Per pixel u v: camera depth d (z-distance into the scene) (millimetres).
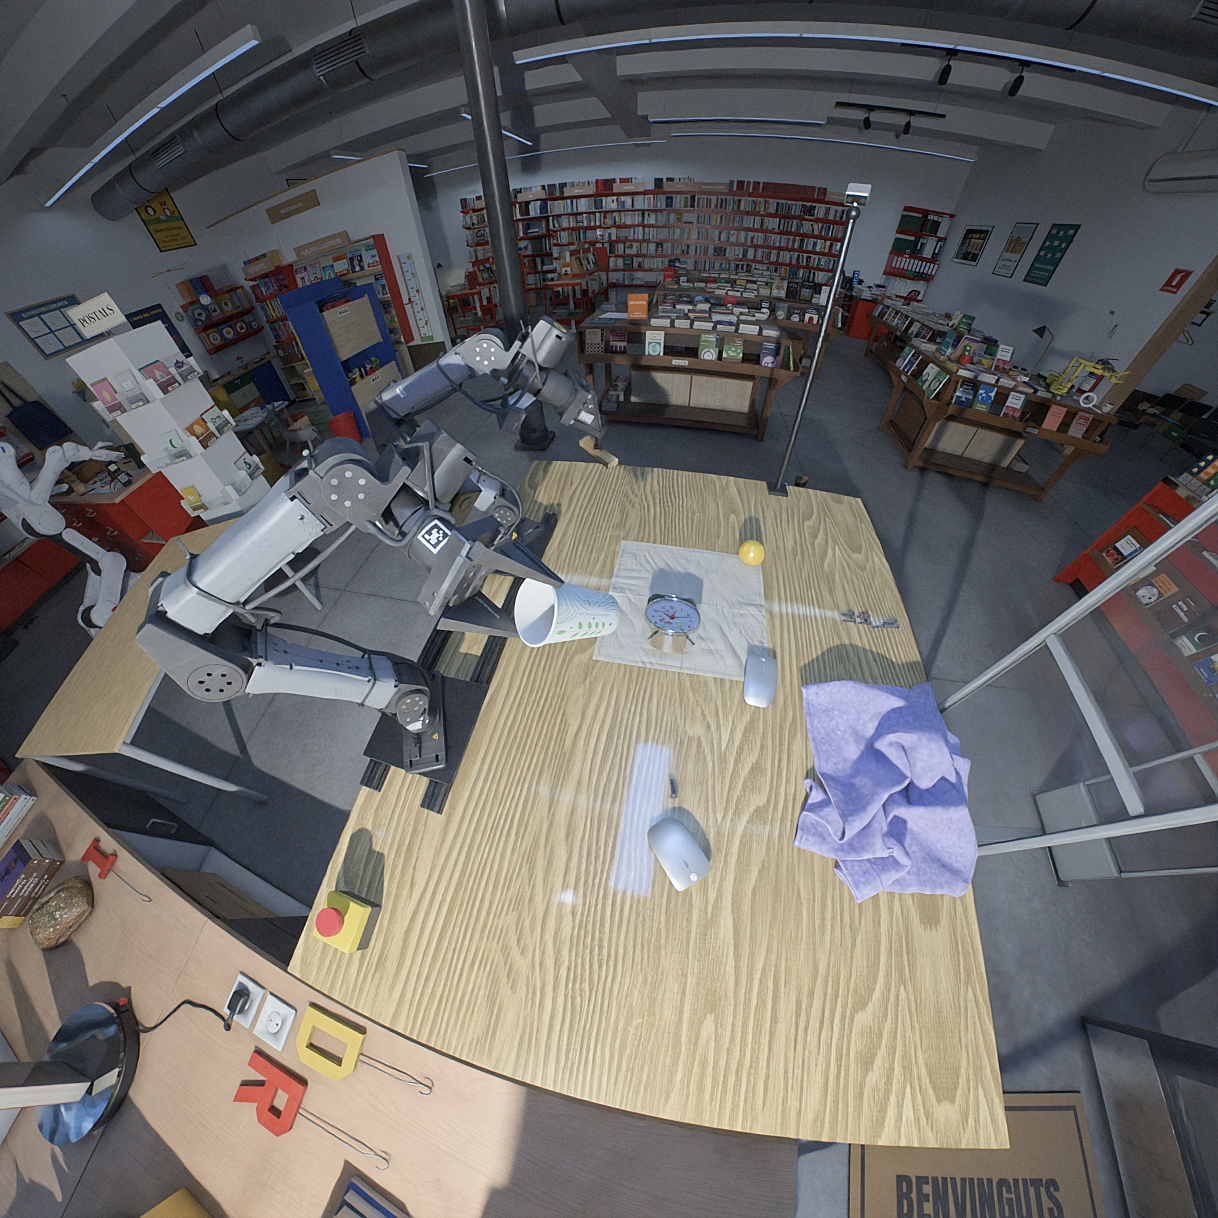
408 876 499
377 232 3173
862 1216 515
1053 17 782
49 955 516
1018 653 549
